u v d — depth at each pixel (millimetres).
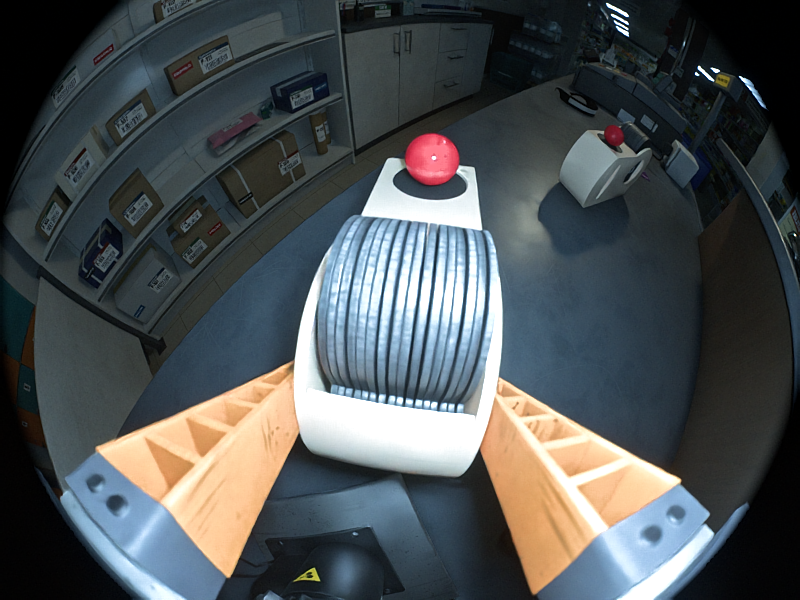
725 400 117
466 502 170
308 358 71
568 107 490
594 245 284
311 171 1352
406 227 73
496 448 59
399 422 68
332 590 74
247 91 895
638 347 226
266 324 232
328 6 646
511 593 115
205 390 200
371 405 71
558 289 255
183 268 1077
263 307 240
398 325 61
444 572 130
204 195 1104
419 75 1369
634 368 215
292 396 70
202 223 979
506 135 379
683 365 211
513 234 284
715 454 88
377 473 181
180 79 472
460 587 126
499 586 123
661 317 242
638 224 312
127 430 162
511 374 218
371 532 146
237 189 1039
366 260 64
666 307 249
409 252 65
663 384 203
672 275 273
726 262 203
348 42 858
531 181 328
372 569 113
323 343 64
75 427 196
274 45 684
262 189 1166
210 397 198
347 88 1111
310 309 74
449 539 154
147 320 927
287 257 264
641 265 276
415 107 1597
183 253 968
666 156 423
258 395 63
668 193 378
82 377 331
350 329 62
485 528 157
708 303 234
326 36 770
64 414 174
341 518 154
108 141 438
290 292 247
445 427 67
